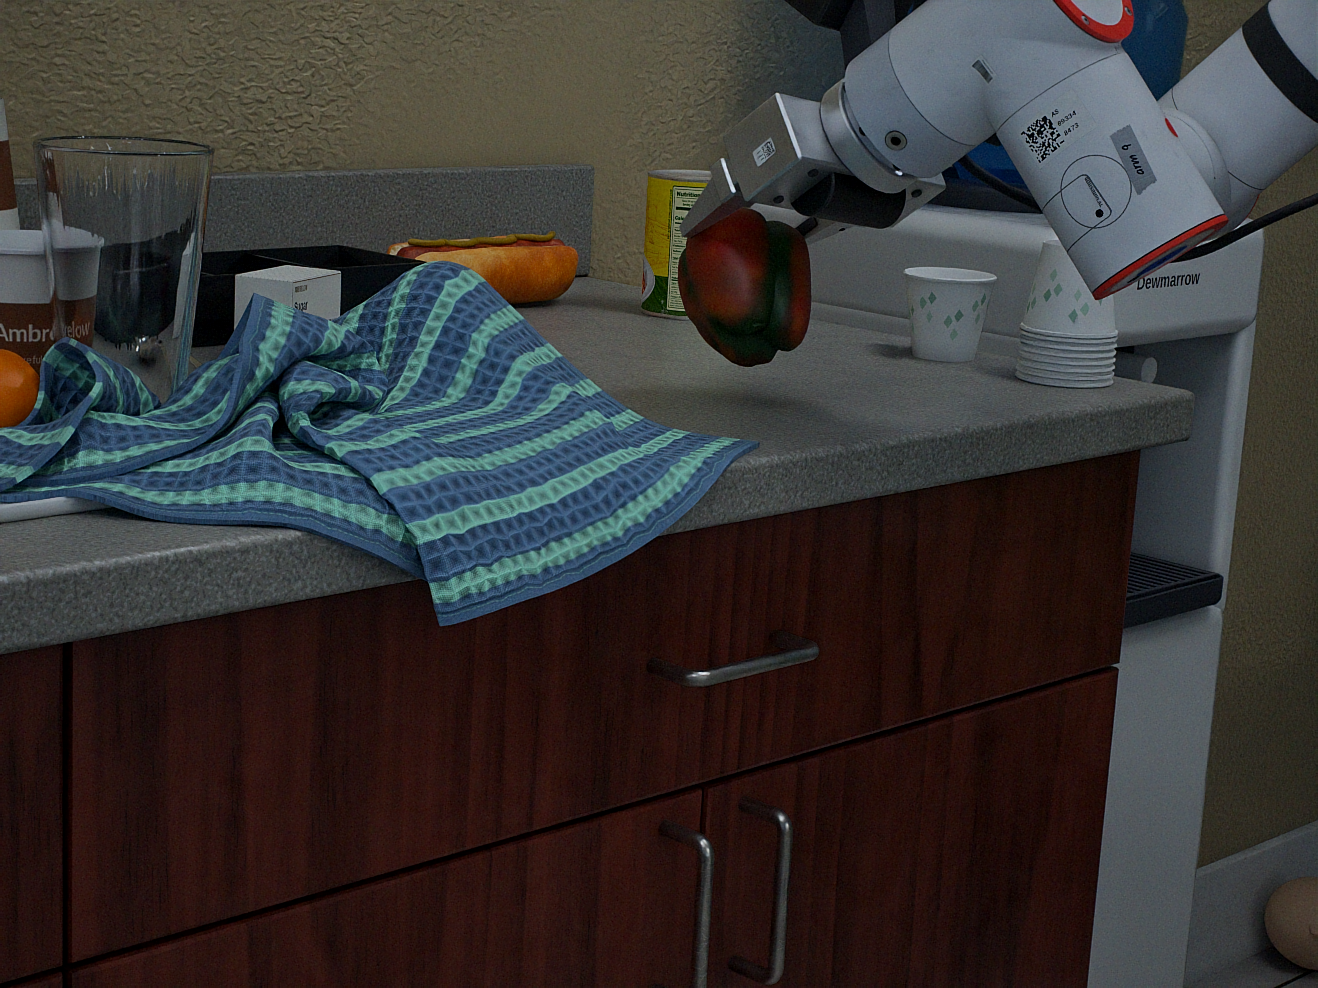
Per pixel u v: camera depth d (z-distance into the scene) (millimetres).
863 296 1932
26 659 993
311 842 1121
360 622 1117
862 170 1303
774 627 1330
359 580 1072
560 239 1899
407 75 1785
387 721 1141
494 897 1215
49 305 1225
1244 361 2019
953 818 1488
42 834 1015
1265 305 2713
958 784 1485
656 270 1726
